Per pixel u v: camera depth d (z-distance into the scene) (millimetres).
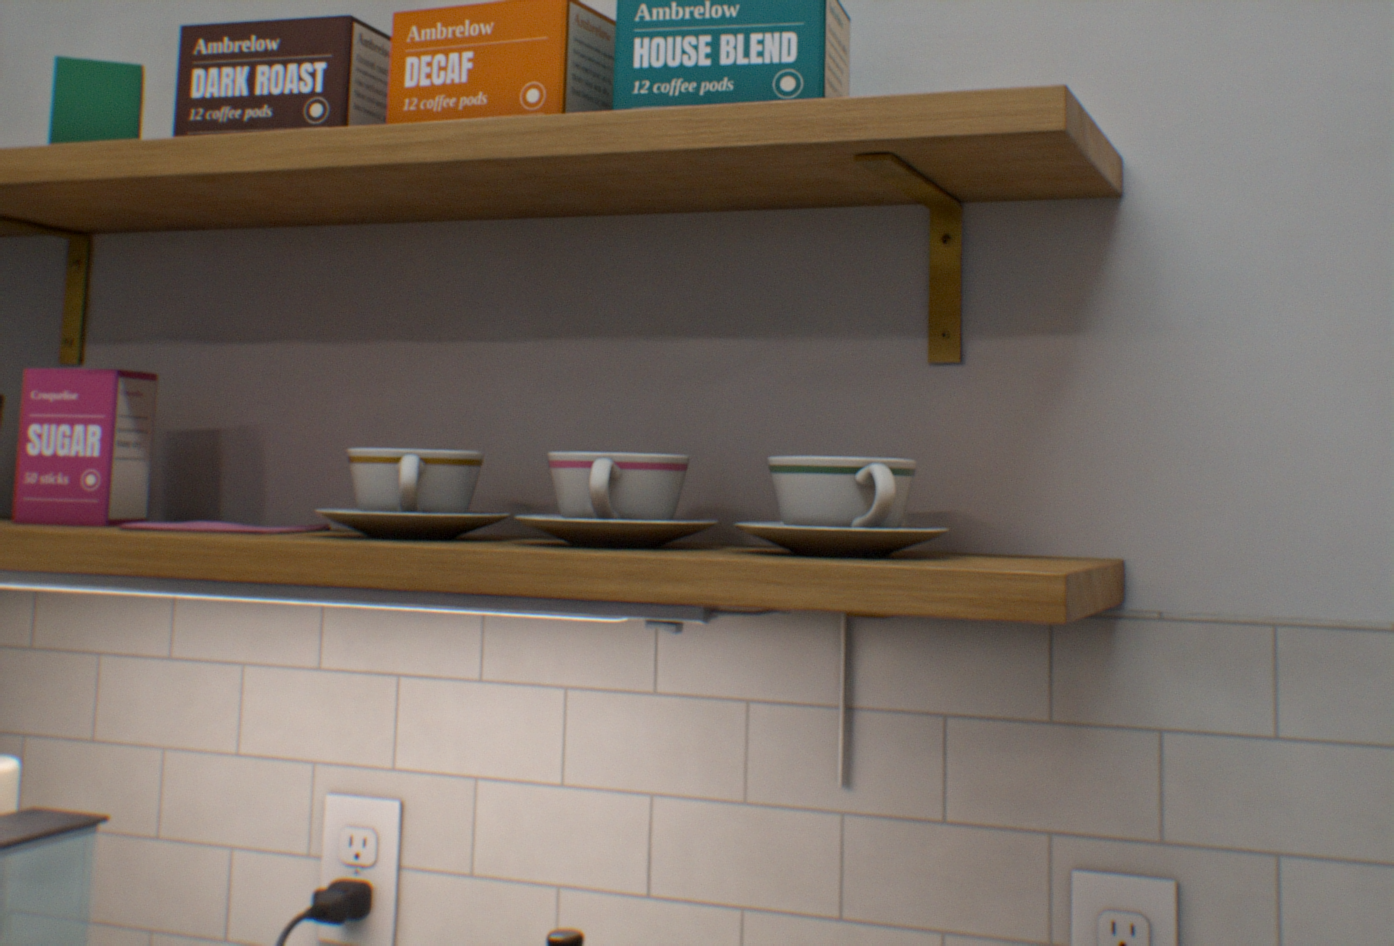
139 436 1369
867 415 1269
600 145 1114
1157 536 1184
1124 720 1163
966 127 1028
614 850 1281
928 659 1217
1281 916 1112
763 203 1287
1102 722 1168
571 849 1293
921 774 1207
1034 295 1237
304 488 1434
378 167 1178
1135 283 1212
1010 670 1195
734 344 1314
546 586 1085
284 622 1410
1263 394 1171
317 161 1191
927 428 1252
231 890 1393
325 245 1459
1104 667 1173
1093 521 1200
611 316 1355
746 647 1266
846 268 1290
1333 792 1111
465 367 1395
